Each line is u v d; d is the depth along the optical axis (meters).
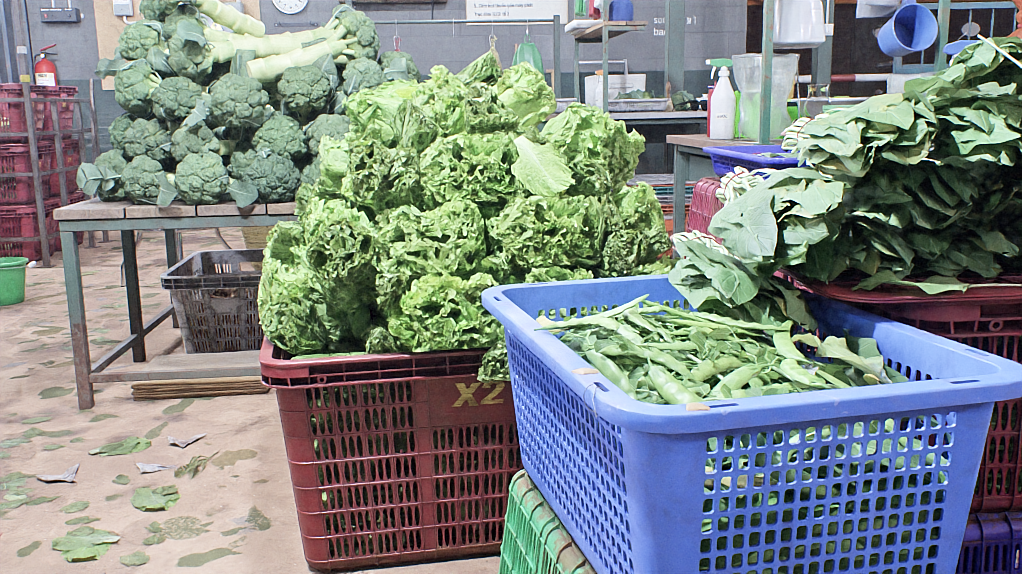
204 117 2.686
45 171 5.381
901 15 2.933
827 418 0.833
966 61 1.245
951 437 0.961
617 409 0.821
